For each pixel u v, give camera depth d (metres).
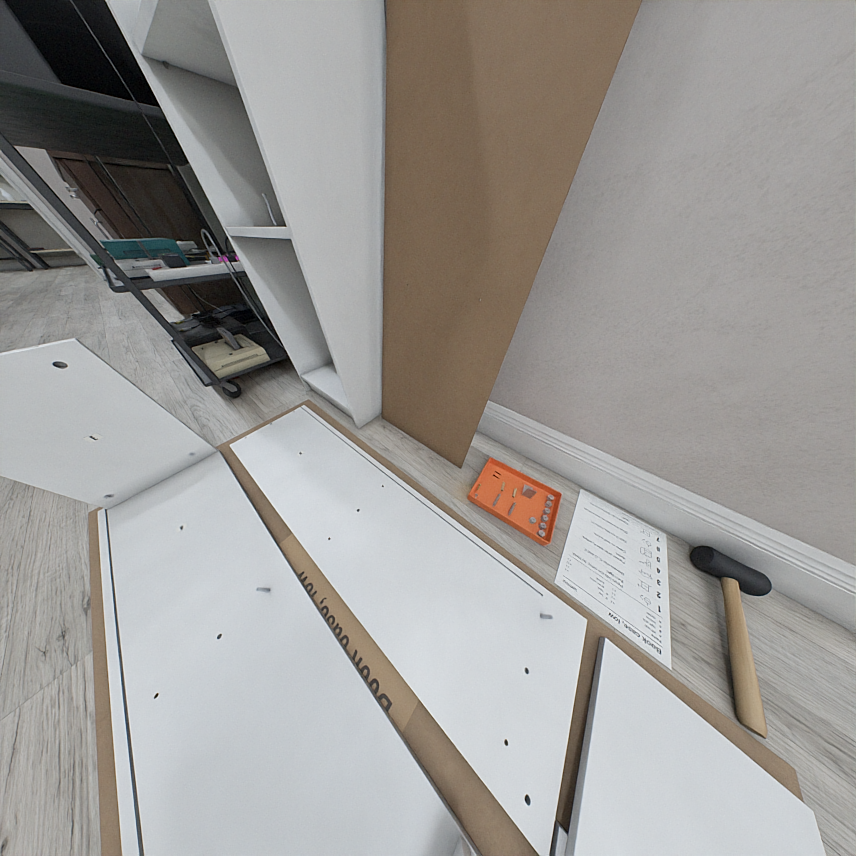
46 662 0.335
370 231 0.445
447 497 0.561
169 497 0.527
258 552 0.443
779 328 0.258
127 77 0.447
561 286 0.376
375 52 0.316
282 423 0.729
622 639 0.363
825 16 0.163
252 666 0.326
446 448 0.627
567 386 0.471
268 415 0.788
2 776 0.263
